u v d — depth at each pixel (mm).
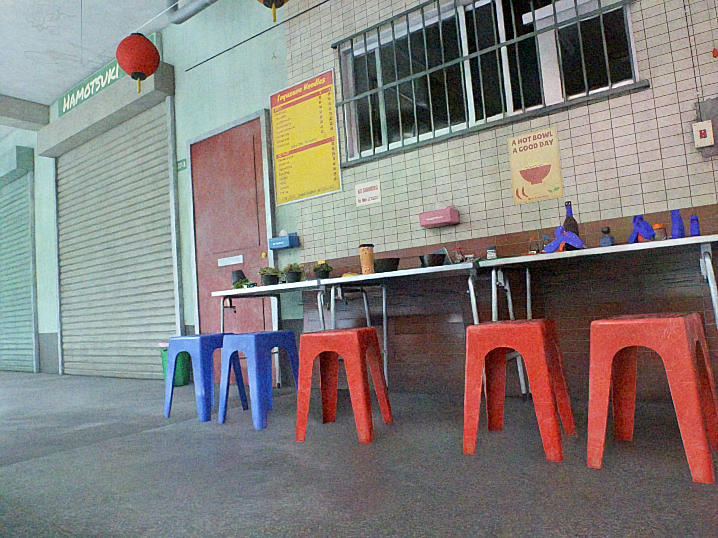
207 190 4334
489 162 2901
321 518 1365
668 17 2370
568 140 2645
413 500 1444
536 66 5600
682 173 2338
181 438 2389
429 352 3116
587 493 1387
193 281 4421
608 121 2530
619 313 2494
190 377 4517
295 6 3810
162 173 4764
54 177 6079
